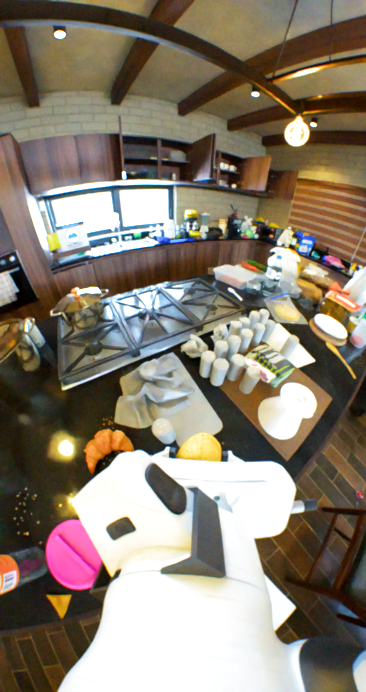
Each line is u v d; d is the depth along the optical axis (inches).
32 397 19.25
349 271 68.02
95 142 41.82
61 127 36.76
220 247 98.25
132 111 43.55
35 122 30.18
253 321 27.71
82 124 39.73
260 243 109.62
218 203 99.79
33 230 46.67
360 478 34.75
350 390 20.43
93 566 7.57
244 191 87.72
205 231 99.87
